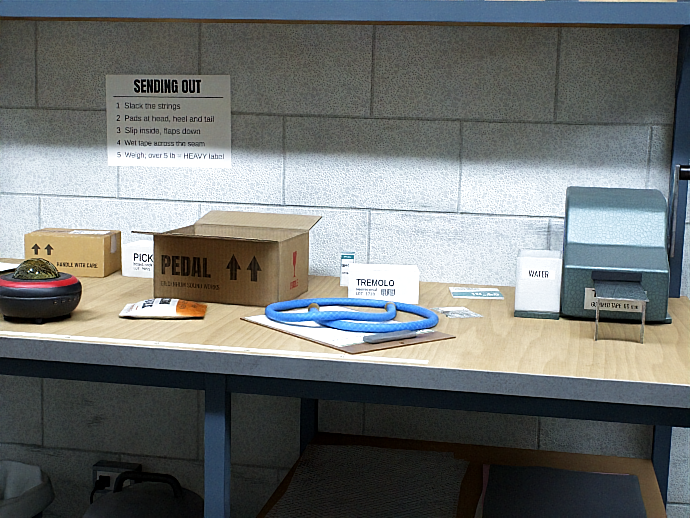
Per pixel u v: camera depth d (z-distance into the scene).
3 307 1.808
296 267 2.121
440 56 2.303
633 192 2.109
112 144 2.467
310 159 2.388
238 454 2.522
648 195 2.071
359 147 2.364
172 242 2.058
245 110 2.400
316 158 2.385
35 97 2.489
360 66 2.338
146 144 2.452
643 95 2.236
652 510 2.012
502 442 2.398
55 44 2.462
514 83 2.282
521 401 1.618
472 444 2.377
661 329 1.918
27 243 2.312
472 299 2.168
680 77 2.124
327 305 2.051
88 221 2.509
